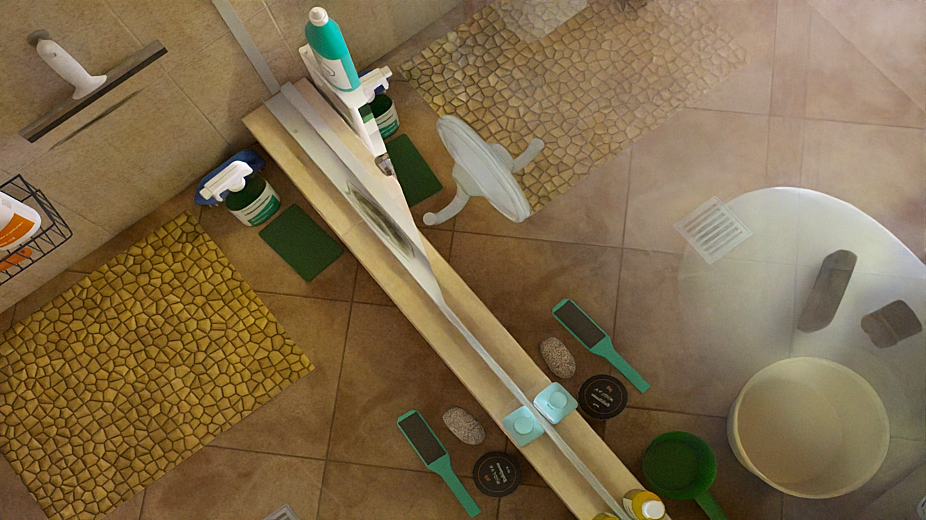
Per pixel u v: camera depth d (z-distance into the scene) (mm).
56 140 1528
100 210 1814
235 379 1863
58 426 1858
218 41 1575
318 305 1894
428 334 1733
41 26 1281
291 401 1854
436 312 1741
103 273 1921
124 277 1918
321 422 1842
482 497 1791
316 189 1808
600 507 1647
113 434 1849
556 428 1679
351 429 1835
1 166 1495
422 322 1738
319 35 1553
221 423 1845
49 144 1526
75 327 1899
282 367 1864
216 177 1689
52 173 1602
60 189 1661
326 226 1928
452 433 1821
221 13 1498
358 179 1786
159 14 1418
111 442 1846
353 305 1889
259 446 1838
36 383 1878
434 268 1757
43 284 1928
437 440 1812
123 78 1452
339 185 1804
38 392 1874
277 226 1923
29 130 1408
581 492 1654
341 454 1826
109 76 1422
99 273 1922
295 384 1861
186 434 1843
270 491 1818
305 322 1887
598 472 1658
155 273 1917
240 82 1733
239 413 1848
